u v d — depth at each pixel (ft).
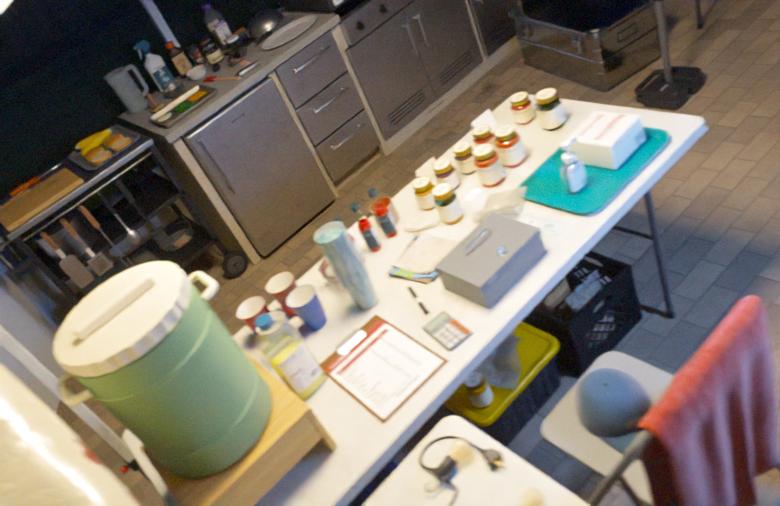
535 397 7.700
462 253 6.177
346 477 5.192
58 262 11.216
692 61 12.031
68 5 31.901
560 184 6.838
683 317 8.110
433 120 14.088
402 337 6.063
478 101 13.948
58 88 28.173
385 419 5.447
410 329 6.119
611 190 6.474
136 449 6.346
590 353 7.871
